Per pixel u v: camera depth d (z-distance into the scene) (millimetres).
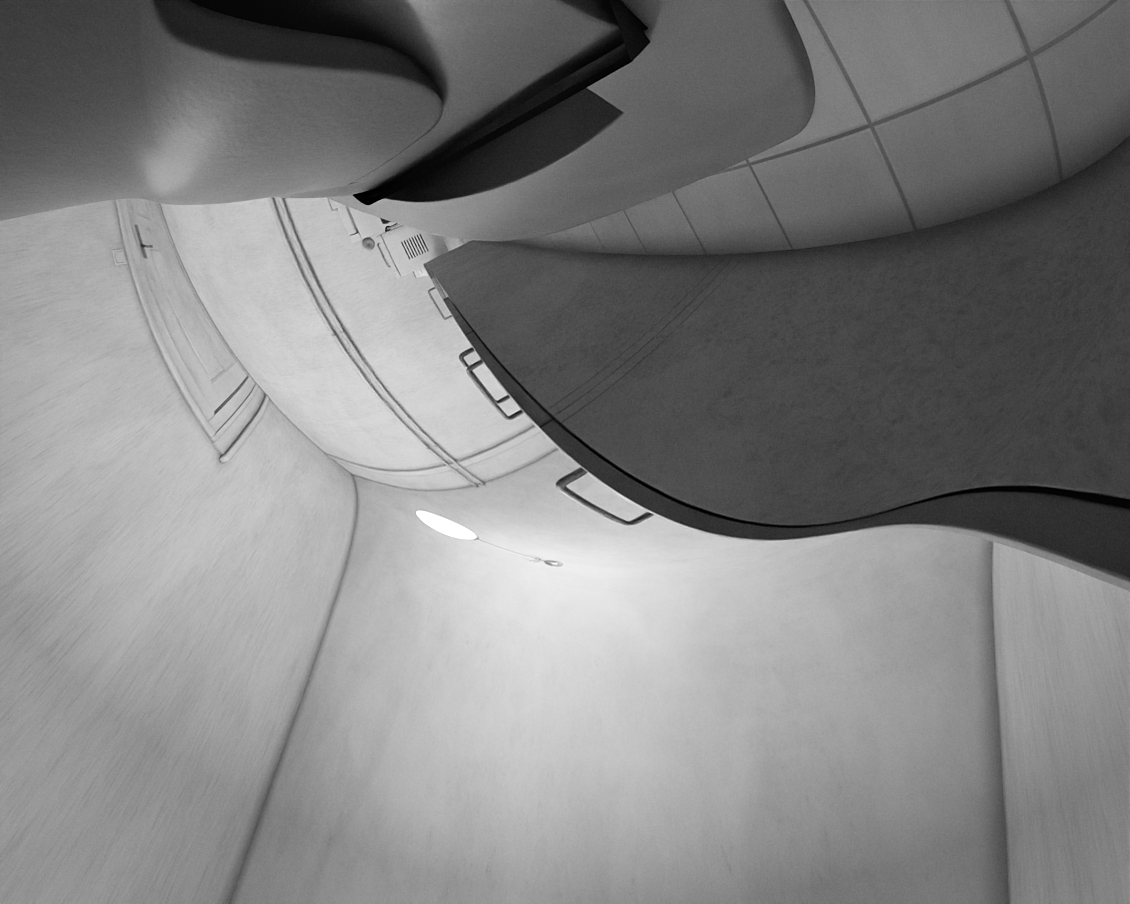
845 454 97
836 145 326
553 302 531
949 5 237
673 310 371
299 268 1384
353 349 1321
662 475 132
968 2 226
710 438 160
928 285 203
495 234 70
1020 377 54
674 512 88
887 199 297
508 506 806
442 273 1097
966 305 156
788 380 191
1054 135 183
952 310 162
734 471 119
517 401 268
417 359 1589
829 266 310
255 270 1136
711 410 191
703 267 449
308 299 1336
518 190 53
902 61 271
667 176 61
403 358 1535
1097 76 150
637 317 387
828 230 346
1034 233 160
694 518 78
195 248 659
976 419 52
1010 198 212
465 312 610
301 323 1189
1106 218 90
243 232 1207
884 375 147
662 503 101
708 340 286
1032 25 192
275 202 1499
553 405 250
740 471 118
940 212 261
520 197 55
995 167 223
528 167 51
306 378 887
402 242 1538
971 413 62
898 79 276
